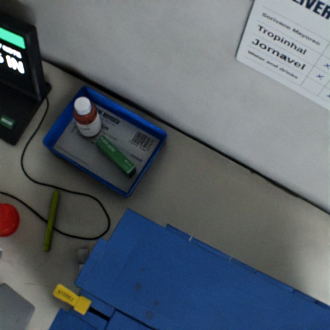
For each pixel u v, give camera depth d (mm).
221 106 793
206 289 646
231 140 907
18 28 725
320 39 485
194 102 839
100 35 787
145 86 892
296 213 946
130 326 624
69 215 925
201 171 967
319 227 938
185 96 836
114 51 819
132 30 711
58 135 975
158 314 631
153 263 655
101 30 767
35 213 920
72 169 956
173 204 942
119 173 954
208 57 666
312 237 931
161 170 964
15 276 878
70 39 871
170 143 984
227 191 956
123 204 937
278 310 639
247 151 913
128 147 973
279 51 551
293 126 714
